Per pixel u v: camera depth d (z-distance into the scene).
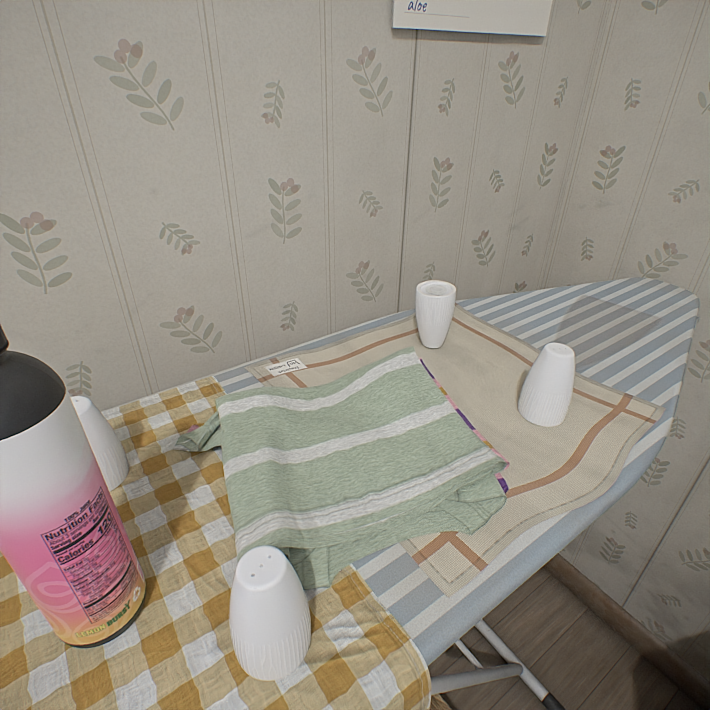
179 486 0.383
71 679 0.265
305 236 0.609
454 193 0.734
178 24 0.428
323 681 0.265
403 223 0.700
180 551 0.333
